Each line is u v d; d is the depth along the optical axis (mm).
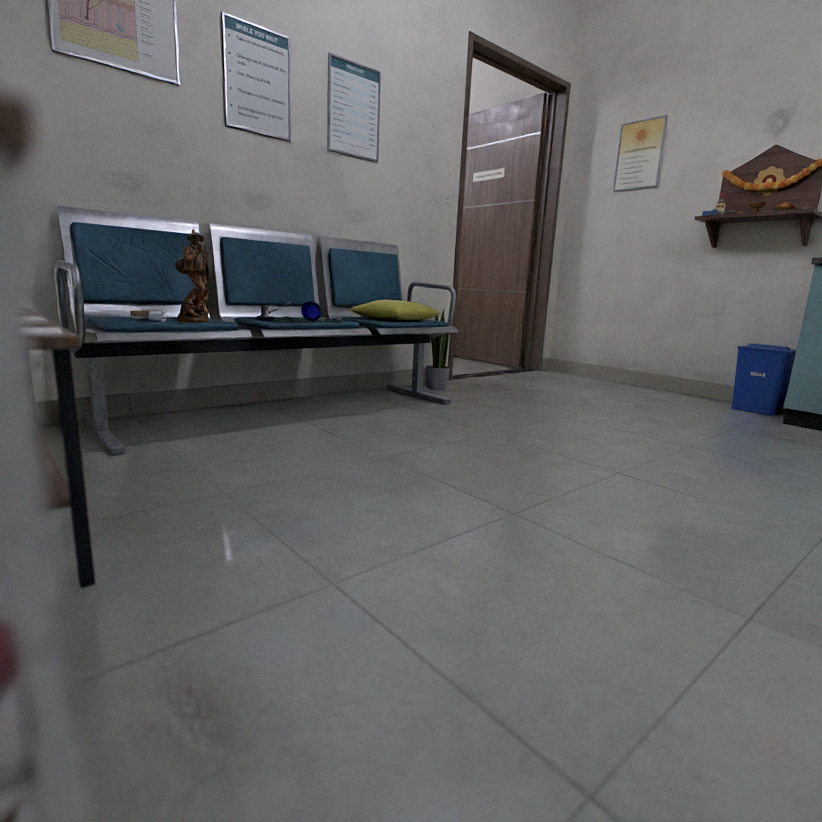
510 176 4176
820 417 2641
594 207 3875
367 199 2875
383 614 995
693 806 647
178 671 826
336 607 1009
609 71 3673
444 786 657
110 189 2087
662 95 3428
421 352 2936
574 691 825
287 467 1757
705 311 3383
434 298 3351
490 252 4420
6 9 1786
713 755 721
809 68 2845
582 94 3844
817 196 2874
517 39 3361
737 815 638
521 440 2214
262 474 1682
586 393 3360
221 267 2359
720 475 1892
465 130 3222
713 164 3250
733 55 3104
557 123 3860
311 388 2876
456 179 3266
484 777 672
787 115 2942
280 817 609
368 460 1868
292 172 2564
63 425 953
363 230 2899
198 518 1353
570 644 936
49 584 247
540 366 4255
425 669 857
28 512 235
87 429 2071
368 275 2851
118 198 2111
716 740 746
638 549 1302
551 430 2402
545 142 3954
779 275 3058
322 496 1532
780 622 1031
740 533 1422
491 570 1171
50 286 2024
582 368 4096
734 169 3158
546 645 930
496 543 1298
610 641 949
